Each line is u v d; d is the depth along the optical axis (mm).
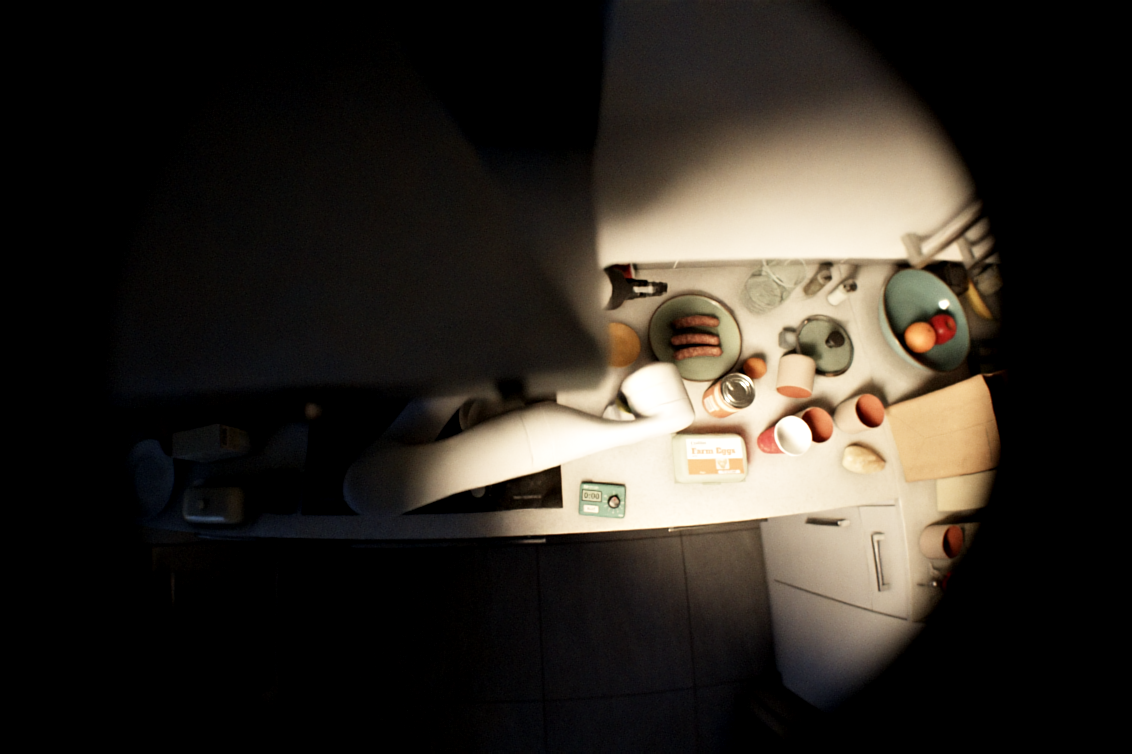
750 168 289
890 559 876
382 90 184
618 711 1430
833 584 1093
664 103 236
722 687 1446
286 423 920
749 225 357
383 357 206
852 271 1031
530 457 536
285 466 888
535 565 1615
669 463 882
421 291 201
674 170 291
